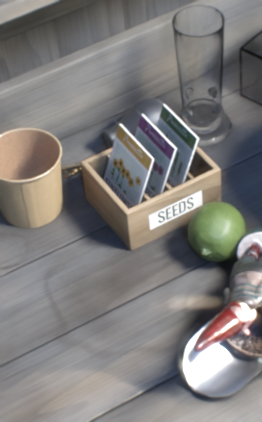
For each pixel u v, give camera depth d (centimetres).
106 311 134.7
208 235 134.6
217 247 134.7
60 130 153.5
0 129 148.1
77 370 129.3
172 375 128.0
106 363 129.6
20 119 148.9
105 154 143.3
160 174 139.2
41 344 132.1
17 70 161.3
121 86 154.5
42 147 145.0
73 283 137.8
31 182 138.3
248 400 125.1
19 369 129.9
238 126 154.1
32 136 144.4
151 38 152.2
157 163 139.4
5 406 126.7
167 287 136.4
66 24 161.4
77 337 132.3
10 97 145.9
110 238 142.2
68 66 147.8
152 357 129.8
